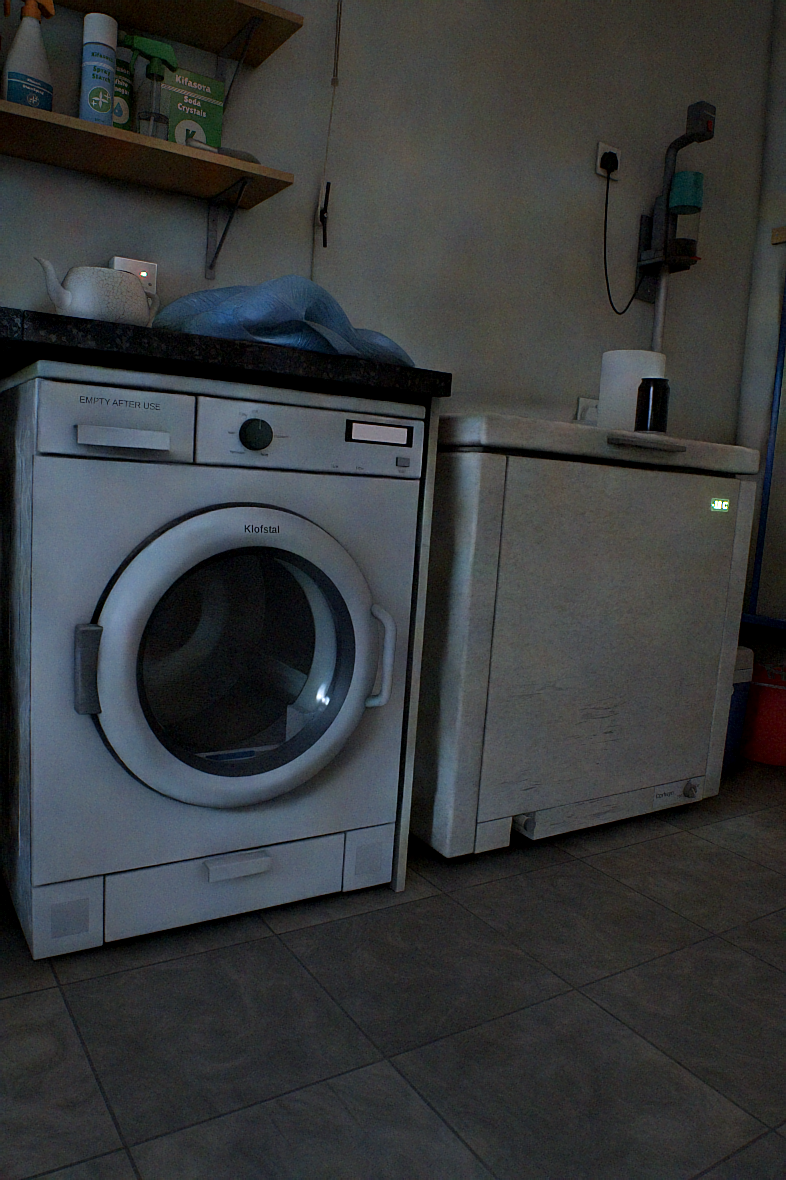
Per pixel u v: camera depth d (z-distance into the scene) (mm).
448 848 1552
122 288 1140
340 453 1302
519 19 2099
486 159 2108
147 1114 927
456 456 1511
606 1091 1015
